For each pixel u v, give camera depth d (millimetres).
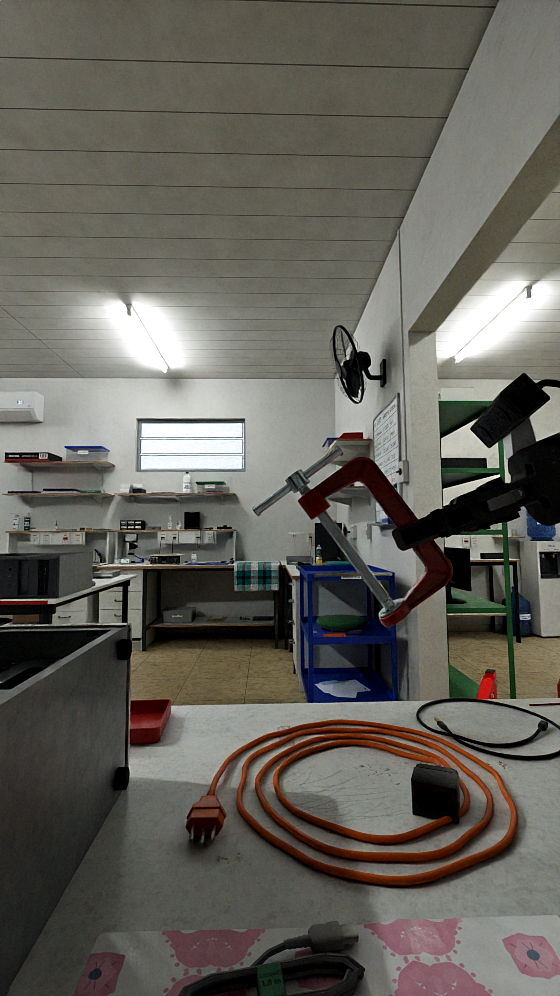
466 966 296
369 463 435
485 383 5137
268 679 3328
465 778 524
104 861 395
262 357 4452
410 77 1729
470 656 3902
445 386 5119
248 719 697
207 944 314
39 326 3755
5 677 453
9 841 285
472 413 2796
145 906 347
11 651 520
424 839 420
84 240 2667
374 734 641
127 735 535
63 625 527
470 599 2746
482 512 370
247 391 5043
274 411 5034
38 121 1899
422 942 313
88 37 1581
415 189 2292
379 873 379
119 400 4989
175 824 445
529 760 564
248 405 5030
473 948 309
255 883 369
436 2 1485
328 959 293
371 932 322
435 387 2421
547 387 5156
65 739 364
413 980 286
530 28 1307
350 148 2045
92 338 3992
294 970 289
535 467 383
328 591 3126
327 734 642
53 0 1471
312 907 345
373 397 3242
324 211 2443
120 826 443
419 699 2295
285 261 2888
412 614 2398
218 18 1526
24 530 4747
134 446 4952
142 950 309
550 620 4568
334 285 3172
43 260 2857
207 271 2991
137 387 5007
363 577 429
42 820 326
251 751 594
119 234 2616
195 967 297
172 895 357
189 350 4268
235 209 2423
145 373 4865
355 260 2884
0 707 276
